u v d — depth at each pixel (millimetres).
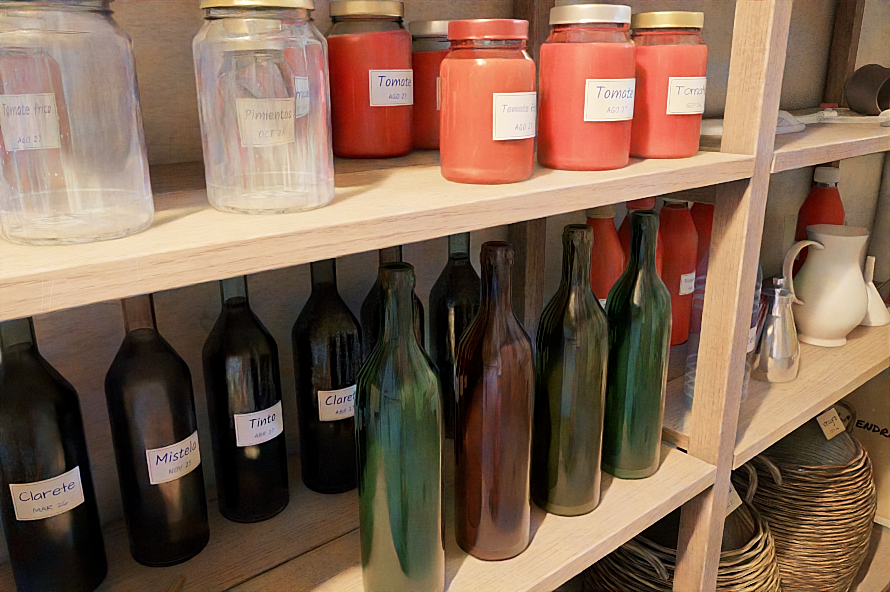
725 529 1353
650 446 909
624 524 755
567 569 699
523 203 542
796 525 1360
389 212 468
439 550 716
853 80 1339
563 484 827
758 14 723
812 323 1211
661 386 1079
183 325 772
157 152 714
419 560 701
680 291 1195
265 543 728
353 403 785
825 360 1170
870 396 1809
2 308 333
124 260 364
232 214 464
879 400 1795
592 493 810
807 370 1133
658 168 662
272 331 844
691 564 922
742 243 785
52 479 607
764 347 1047
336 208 482
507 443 918
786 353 1073
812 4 1492
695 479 836
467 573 683
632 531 764
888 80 1350
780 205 1605
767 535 1189
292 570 688
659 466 863
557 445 913
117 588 666
